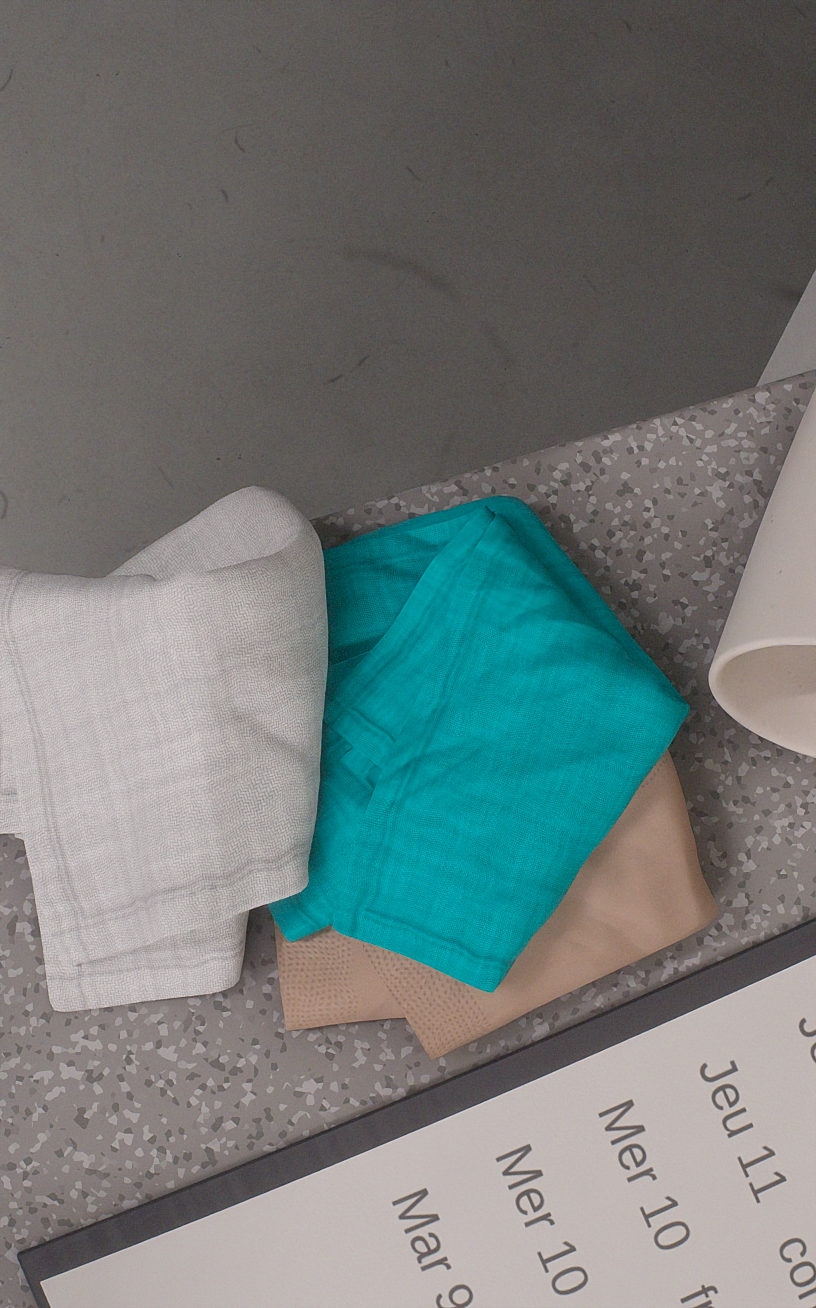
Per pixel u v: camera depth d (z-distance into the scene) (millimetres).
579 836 610
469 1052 632
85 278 1671
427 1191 618
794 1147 624
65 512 1624
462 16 1737
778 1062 630
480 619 629
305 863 615
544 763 612
